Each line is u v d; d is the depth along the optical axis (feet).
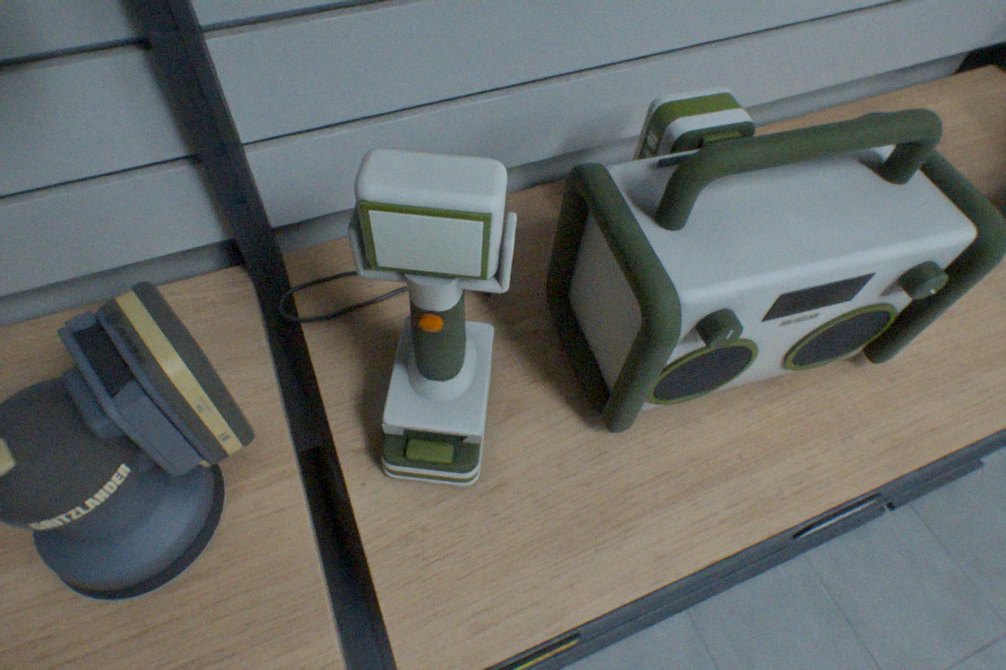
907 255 1.338
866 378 1.780
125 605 1.383
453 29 1.605
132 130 1.493
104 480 1.132
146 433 1.152
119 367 1.113
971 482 4.676
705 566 1.466
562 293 1.818
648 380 1.365
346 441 1.624
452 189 0.962
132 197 1.635
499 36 1.674
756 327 1.418
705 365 1.502
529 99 1.886
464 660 1.338
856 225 1.360
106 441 1.146
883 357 1.711
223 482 1.541
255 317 1.845
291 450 1.607
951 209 1.398
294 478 1.563
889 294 1.480
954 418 1.712
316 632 1.362
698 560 1.473
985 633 4.068
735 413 1.703
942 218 1.380
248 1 1.364
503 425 1.663
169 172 1.618
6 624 1.355
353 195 1.920
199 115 1.428
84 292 1.976
